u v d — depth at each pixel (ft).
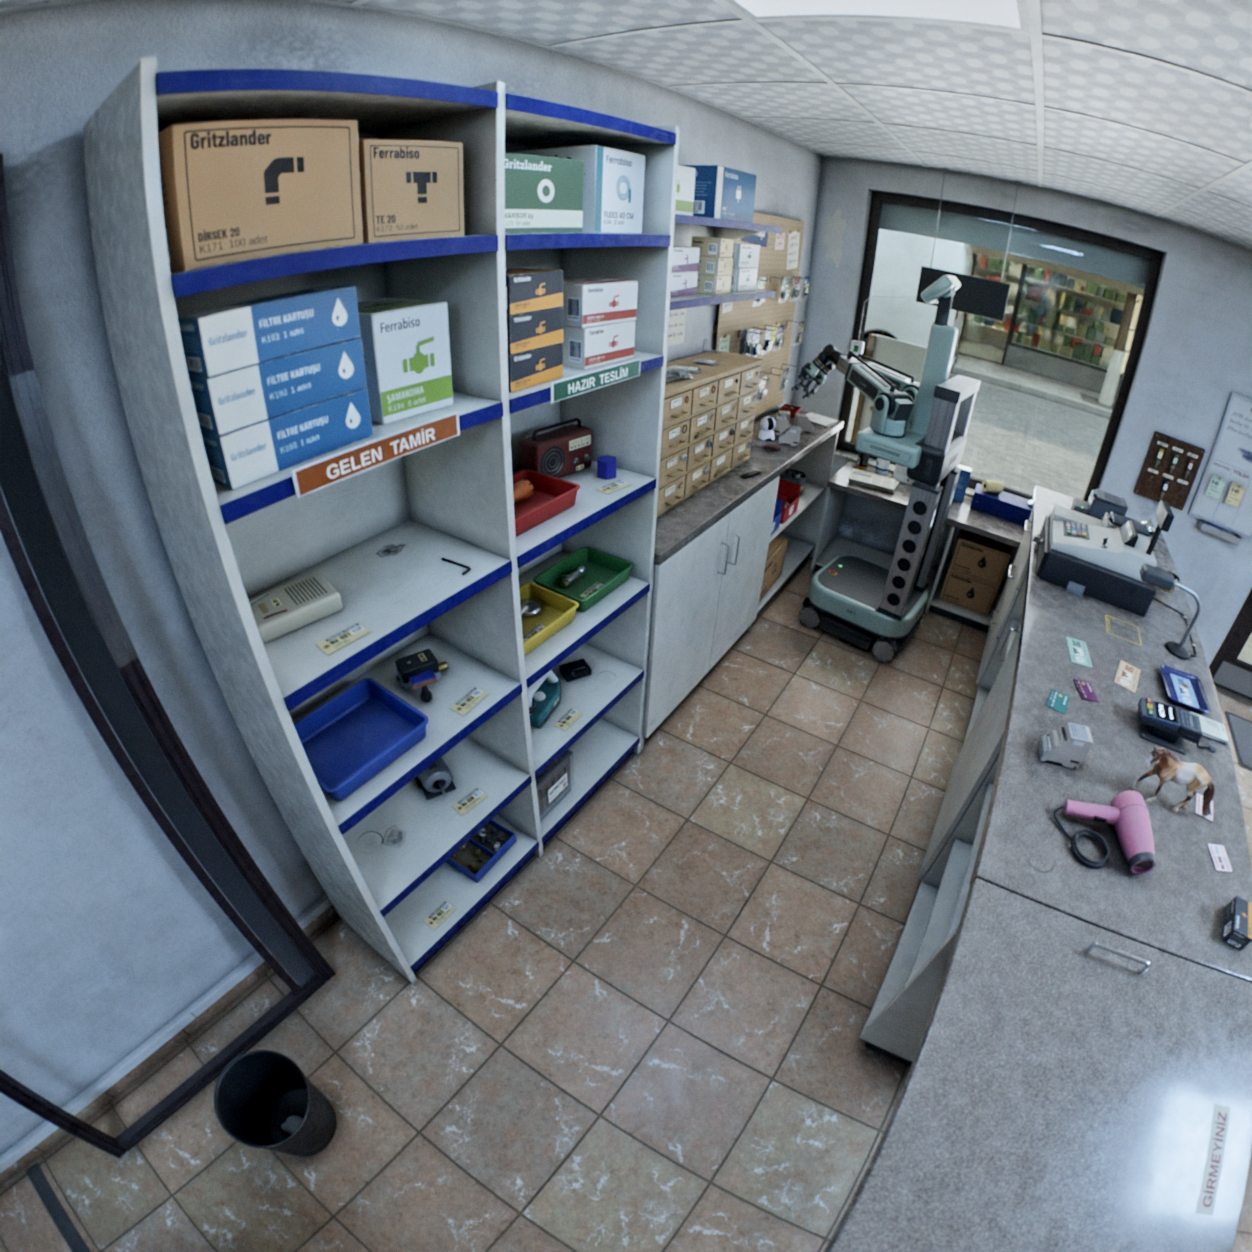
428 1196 3.538
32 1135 2.631
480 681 5.134
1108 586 5.801
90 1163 2.859
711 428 7.496
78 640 2.827
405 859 4.888
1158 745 4.045
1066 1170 1.721
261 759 4.100
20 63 1.439
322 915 5.555
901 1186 1.828
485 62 3.817
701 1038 4.930
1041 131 4.574
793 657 9.810
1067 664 4.944
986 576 10.257
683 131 6.147
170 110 1.812
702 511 7.303
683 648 7.841
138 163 1.649
